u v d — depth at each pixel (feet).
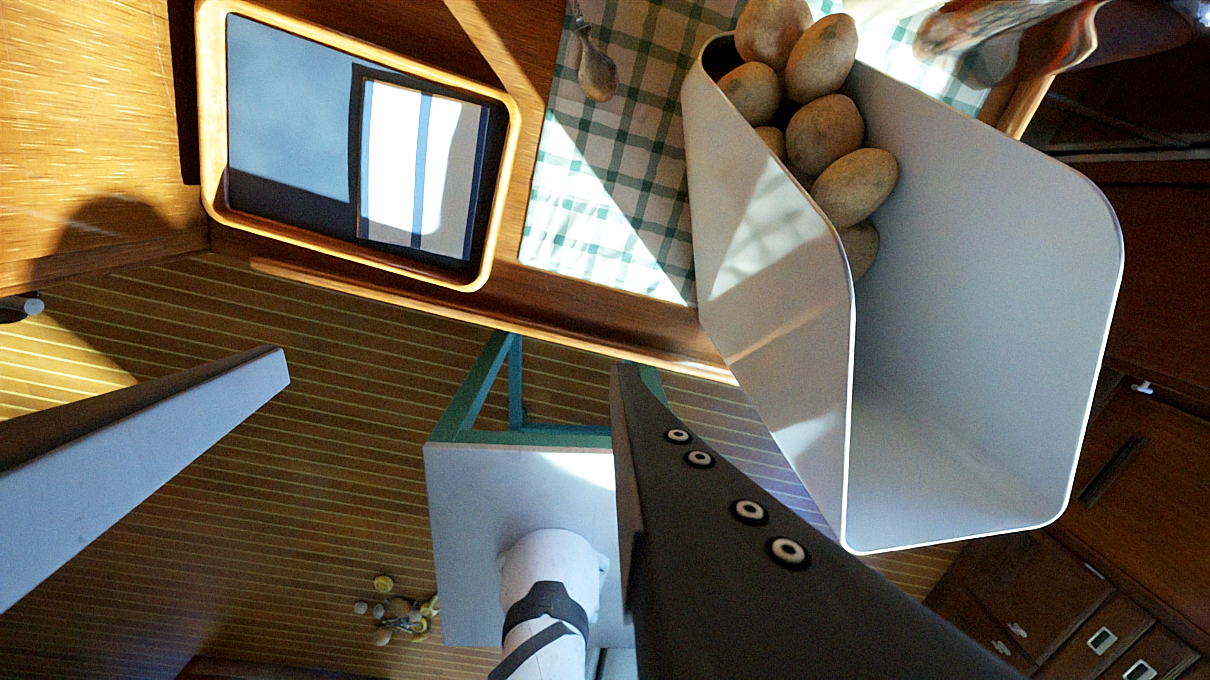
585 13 1.233
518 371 4.367
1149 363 3.135
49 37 0.924
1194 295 2.995
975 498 0.745
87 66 1.001
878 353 1.074
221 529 5.563
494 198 1.325
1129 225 3.437
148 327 4.528
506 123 1.302
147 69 1.129
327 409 4.962
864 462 0.863
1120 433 4.775
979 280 0.741
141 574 5.802
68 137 0.997
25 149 0.928
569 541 2.249
